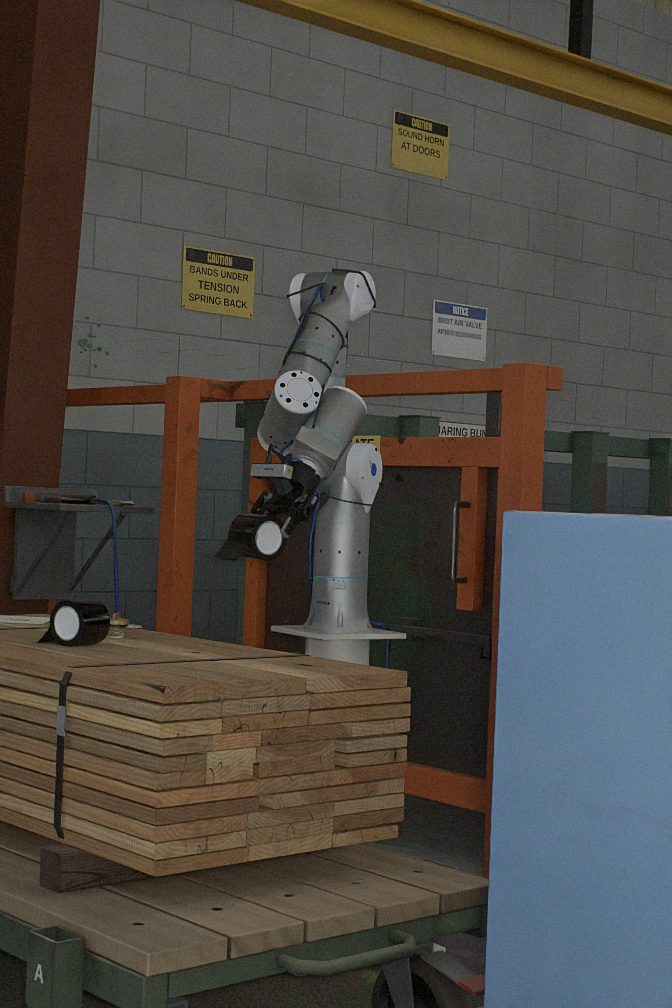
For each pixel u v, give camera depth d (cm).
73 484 574.1
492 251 722.7
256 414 491.8
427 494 423.8
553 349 753.9
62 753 259.3
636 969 96.4
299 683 258.4
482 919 270.0
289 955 240.6
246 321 626.4
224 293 618.2
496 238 724.2
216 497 618.8
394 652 431.8
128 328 588.4
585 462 601.0
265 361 633.6
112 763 248.7
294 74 639.5
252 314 628.0
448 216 702.4
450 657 415.5
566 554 101.5
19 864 271.4
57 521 509.5
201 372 612.0
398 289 682.8
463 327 710.8
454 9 701.0
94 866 257.3
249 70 623.7
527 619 103.9
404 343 686.2
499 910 105.1
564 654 101.4
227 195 618.1
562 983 100.8
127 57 584.7
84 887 256.2
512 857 104.3
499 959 105.0
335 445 306.9
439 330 700.4
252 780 253.7
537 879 102.6
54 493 496.6
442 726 417.0
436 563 420.4
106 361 582.2
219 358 617.7
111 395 535.0
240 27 620.1
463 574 407.2
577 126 760.7
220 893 256.9
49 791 264.7
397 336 683.2
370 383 435.8
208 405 614.8
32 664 269.6
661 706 95.5
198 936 231.7
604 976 98.3
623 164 785.6
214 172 613.5
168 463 474.0
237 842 250.8
